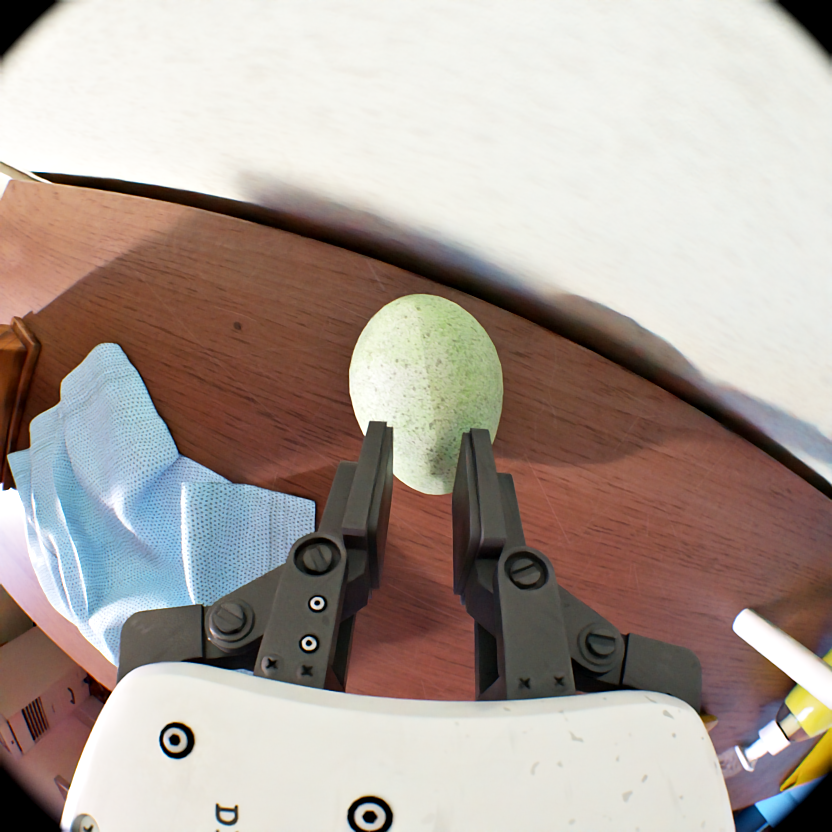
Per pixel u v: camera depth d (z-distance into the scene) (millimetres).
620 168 64
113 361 164
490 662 68
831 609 164
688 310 107
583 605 64
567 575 171
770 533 165
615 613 171
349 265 168
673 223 72
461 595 88
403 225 150
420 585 175
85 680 1039
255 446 174
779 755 174
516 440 169
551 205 92
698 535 167
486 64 51
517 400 168
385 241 178
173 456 168
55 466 154
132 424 161
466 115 69
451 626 175
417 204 125
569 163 71
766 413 145
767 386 119
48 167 171
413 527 173
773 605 167
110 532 167
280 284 170
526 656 51
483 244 139
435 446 117
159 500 174
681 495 167
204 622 58
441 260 176
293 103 80
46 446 169
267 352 172
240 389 173
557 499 170
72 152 137
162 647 50
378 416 118
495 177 90
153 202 170
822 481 180
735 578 167
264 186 150
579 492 169
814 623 166
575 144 64
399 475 132
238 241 169
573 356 166
